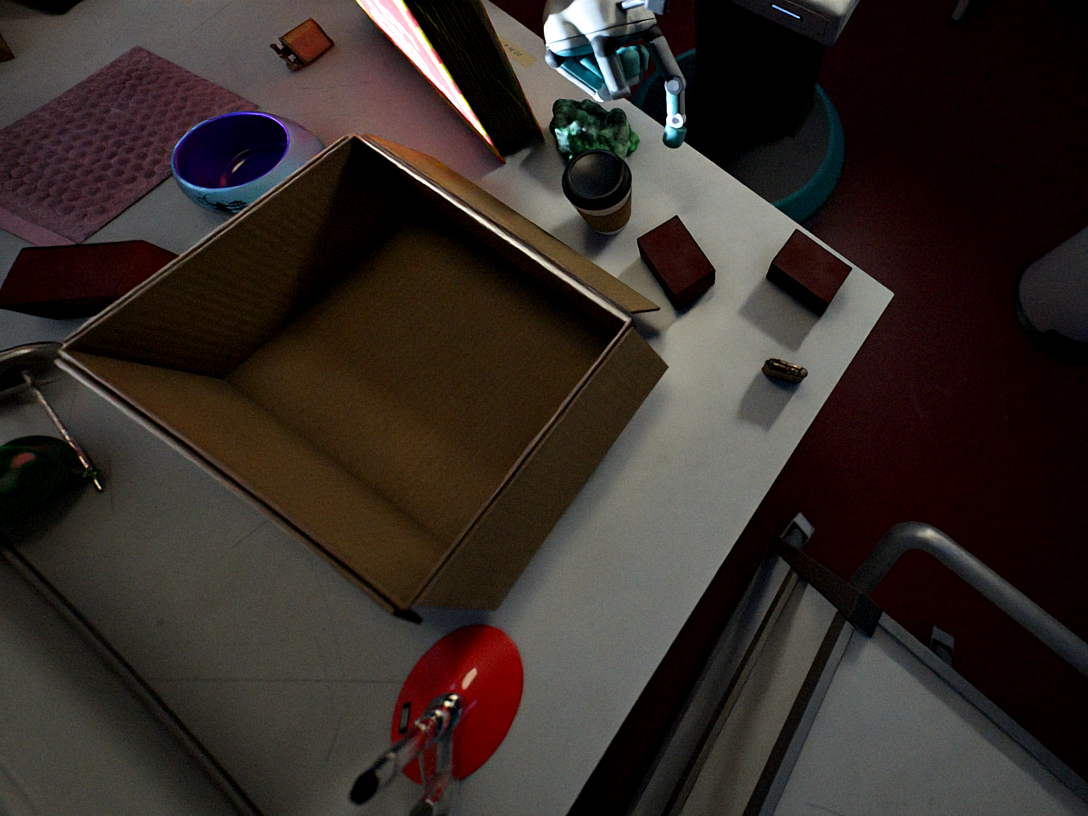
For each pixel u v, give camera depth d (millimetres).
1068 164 1900
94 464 507
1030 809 524
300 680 463
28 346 506
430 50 498
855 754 522
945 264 1682
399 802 442
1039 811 525
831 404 1466
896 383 1511
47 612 457
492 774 453
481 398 555
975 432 1484
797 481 1379
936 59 2030
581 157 569
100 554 483
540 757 459
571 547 517
